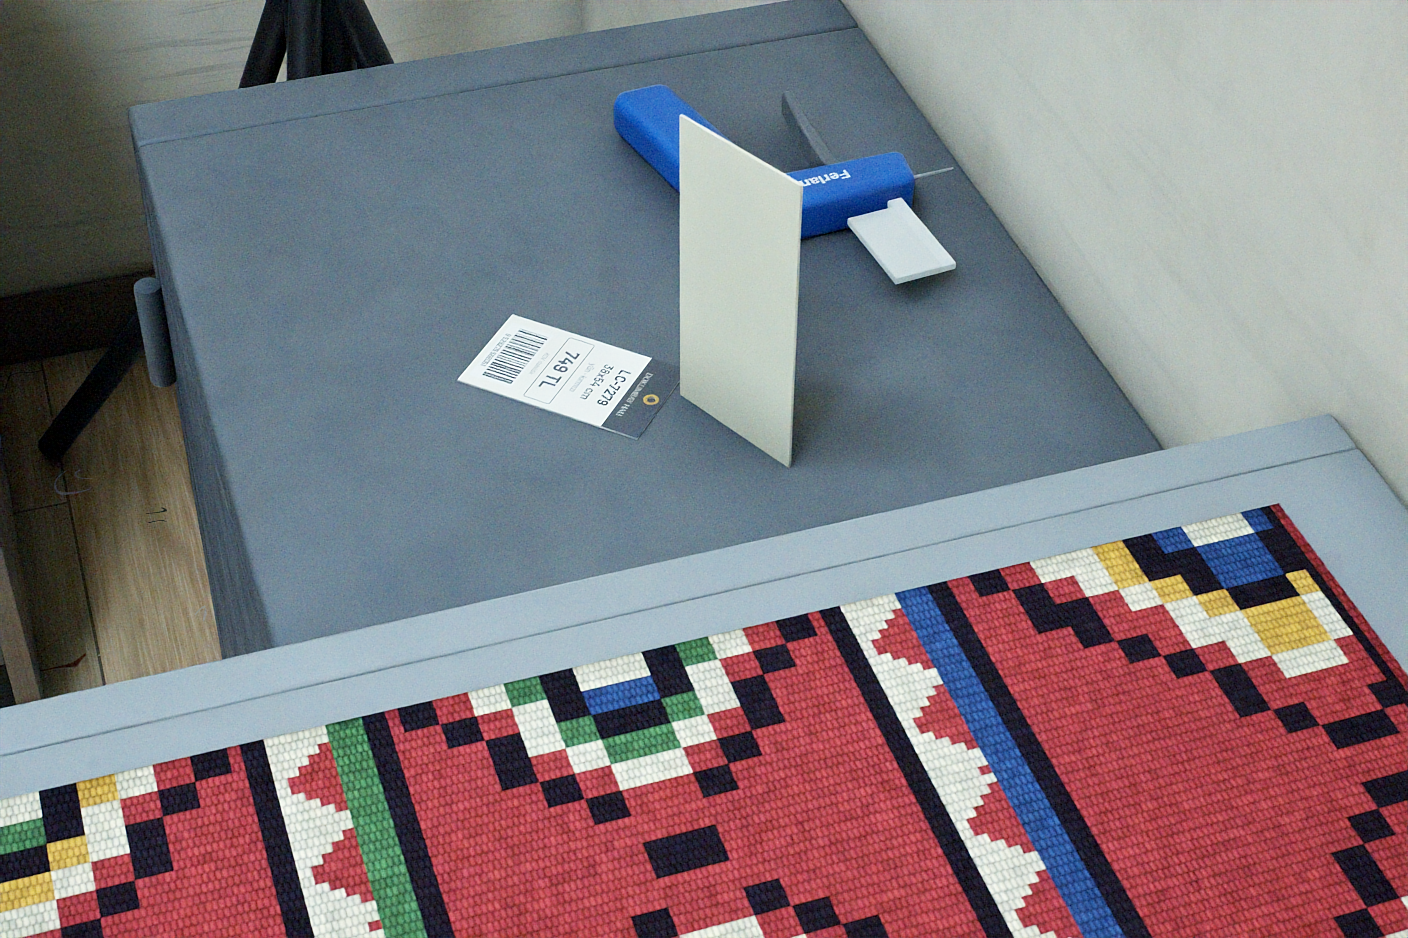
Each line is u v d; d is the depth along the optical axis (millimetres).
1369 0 834
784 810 754
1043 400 1085
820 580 838
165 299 1264
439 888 728
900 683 797
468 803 753
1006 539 856
